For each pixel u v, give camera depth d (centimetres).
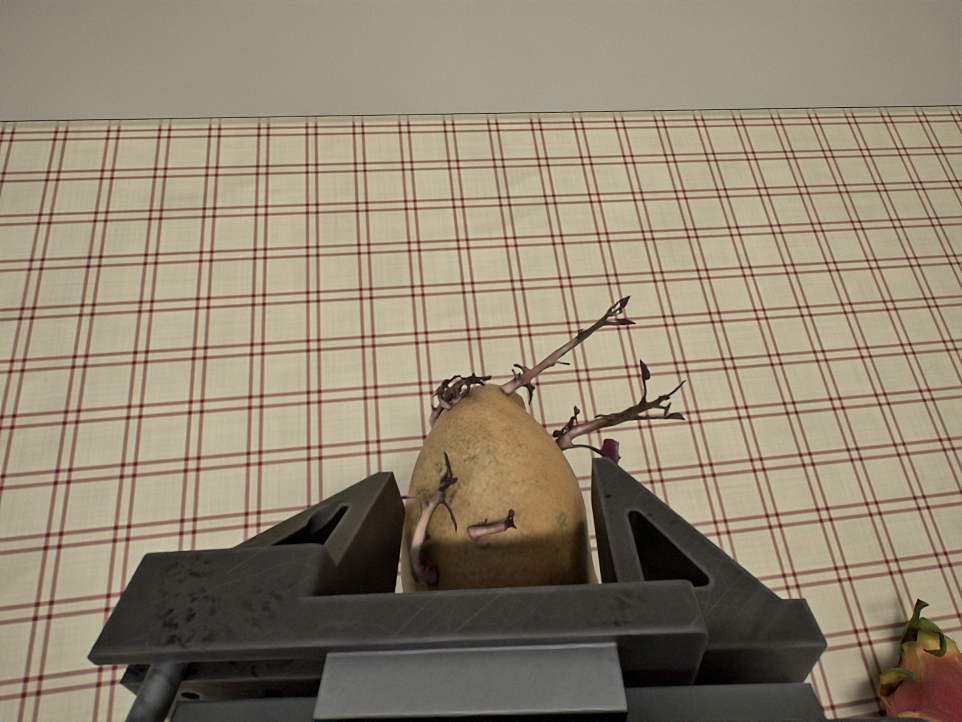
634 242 36.7
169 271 32.8
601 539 12.0
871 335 35.9
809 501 31.6
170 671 7.7
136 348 30.9
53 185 34.1
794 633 8.9
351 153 37.1
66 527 27.4
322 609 7.6
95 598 26.4
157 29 30.6
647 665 7.5
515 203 36.9
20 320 30.9
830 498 31.8
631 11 32.9
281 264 33.6
